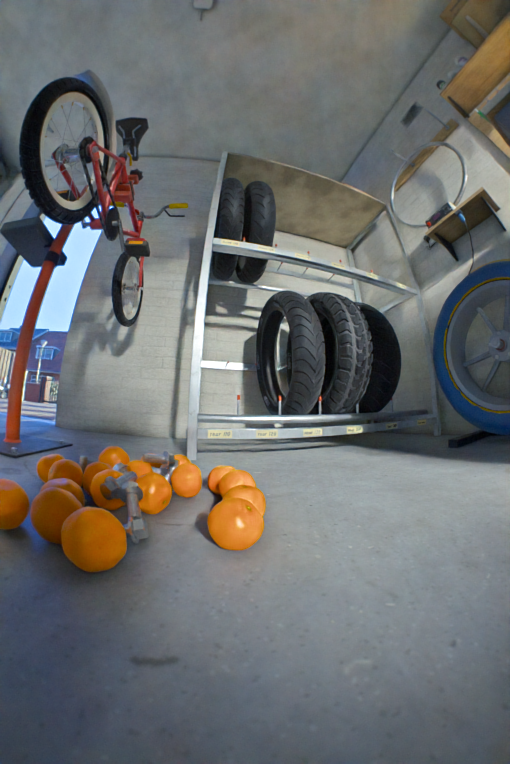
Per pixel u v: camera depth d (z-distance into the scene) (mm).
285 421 826
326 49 598
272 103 1126
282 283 1548
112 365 1158
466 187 683
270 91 1015
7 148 822
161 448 800
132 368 1185
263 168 1099
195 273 1402
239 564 166
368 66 658
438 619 61
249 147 1578
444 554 127
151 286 1310
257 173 1137
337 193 1242
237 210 864
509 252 560
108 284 1241
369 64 639
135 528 178
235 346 1363
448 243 856
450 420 908
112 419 1099
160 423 1164
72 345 1113
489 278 522
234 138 1477
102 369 1138
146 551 169
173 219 1454
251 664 58
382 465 521
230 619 96
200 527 237
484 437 630
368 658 52
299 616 98
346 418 890
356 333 794
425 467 435
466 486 264
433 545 148
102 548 120
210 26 446
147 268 1328
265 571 155
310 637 77
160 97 983
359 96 942
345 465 565
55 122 859
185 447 871
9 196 1105
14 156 952
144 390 1179
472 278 585
